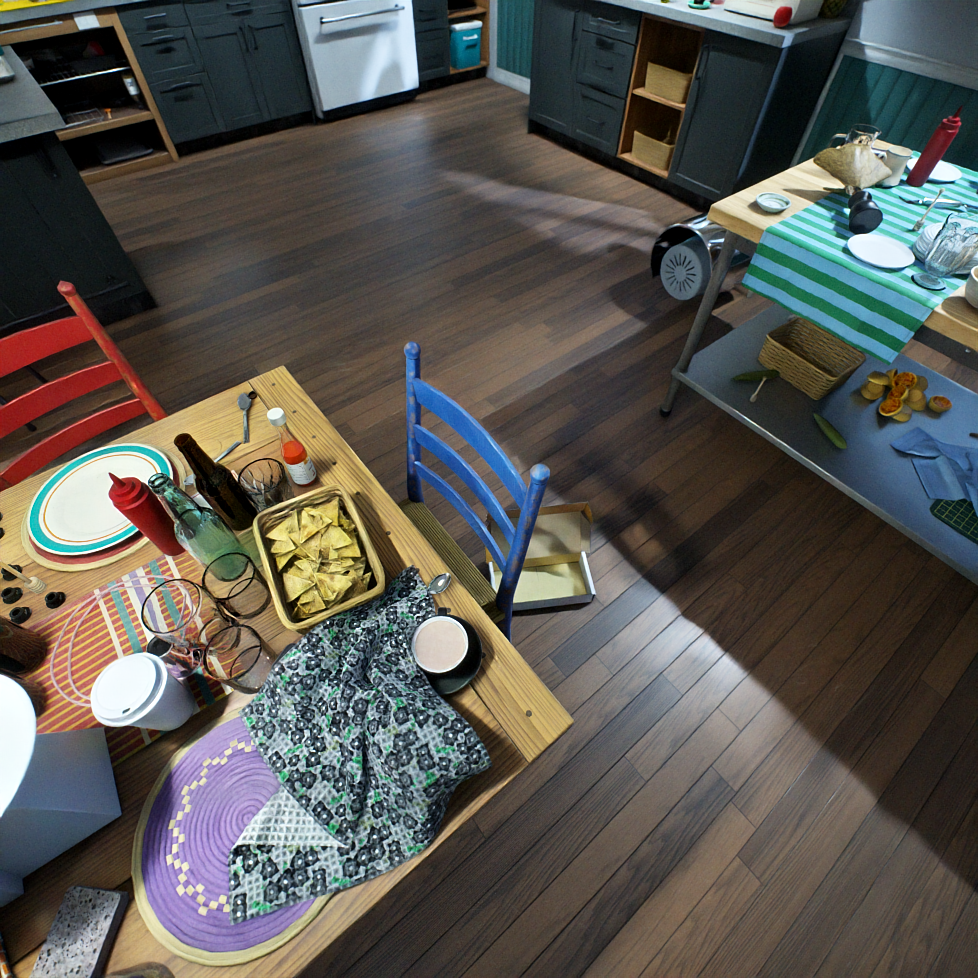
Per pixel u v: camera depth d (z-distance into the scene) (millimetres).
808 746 1391
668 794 1325
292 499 888
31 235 2109
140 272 2790
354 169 3570
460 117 4170
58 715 738
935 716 1436
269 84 3710
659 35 3009
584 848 1255
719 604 1640
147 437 1066
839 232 1368
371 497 976
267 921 599
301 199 3299
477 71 4727
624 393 2221
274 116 3861
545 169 3574
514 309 2584
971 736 1403
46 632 812
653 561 1733
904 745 1391
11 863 595
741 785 1336
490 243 2968
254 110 3762
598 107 3369
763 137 2799
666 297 2651
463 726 668
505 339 2440
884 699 1464
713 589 1671
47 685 764
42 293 2260
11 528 932
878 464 1668
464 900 1194
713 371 1937
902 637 1574
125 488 765
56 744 643
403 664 740
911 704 1455
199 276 2764
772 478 1945
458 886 1210
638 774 1352
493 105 4341
